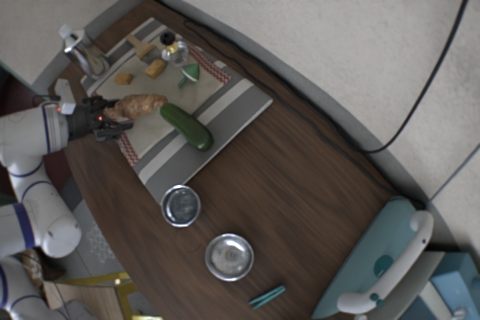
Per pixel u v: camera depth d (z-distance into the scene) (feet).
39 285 3.187
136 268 1.425
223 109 1.645
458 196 0.796
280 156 1.523
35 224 0.904
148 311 3.650
